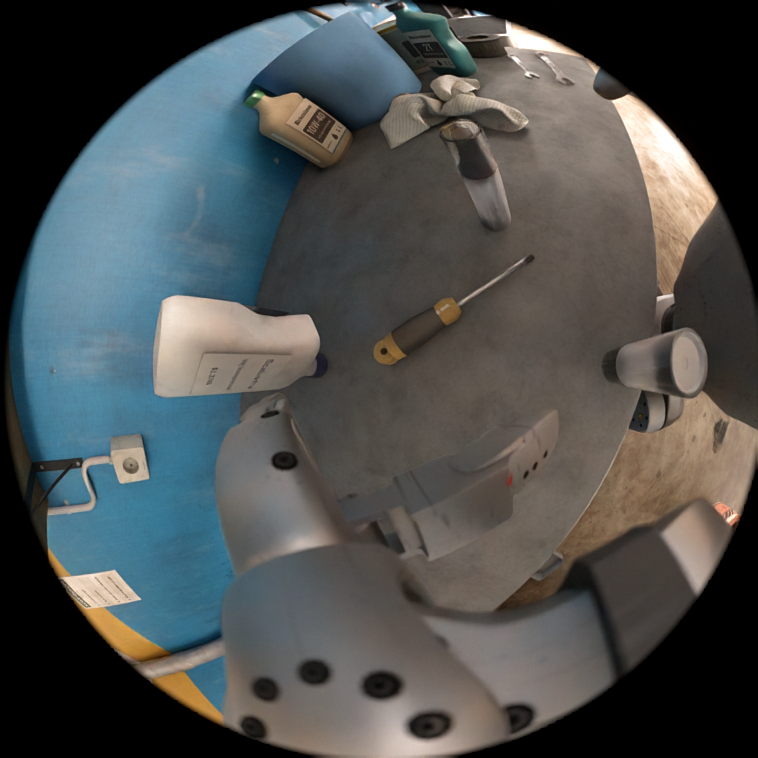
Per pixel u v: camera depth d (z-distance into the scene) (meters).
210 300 0.166
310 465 0.074
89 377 0.190
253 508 0.052
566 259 0.178
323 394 0.358
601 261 0.156
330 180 0.346
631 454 0.655
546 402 0.203
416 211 0.264
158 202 0.197
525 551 0.205
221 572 0.557
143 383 0.302
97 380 0.208
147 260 0.236
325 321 0.350
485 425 0.237
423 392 0.274
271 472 0.062
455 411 0.254
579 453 0.182
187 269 0.313
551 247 0.185
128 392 0.275
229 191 0.301
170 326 0.128
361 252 0.312
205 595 0.487
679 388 0.052
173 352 0.137
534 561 0.197
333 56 0.105
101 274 0.163
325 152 0.297
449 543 0.066
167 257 0.268
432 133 0.234
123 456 0.246
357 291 0.317
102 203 0.097
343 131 0.288
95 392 0.206
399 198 0.275
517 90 0.133
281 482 0.059
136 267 0.222
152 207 0.193
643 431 0.250
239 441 0.076
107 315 0.201
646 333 0.135
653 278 0.119
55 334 0.101
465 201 0.229
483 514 0.067
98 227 0.116
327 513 0.055
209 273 0.355
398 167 0.271
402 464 0.291
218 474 0.061
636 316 0.141
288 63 0.098
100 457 0.212
